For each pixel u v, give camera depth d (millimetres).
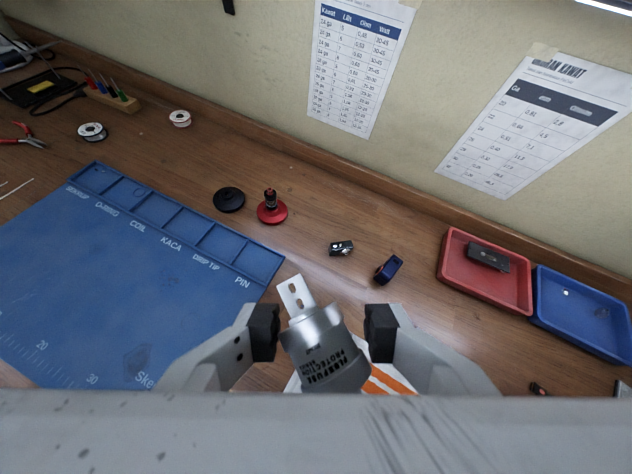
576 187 358
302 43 372
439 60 312
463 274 456
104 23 528
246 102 523
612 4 144
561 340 414
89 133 514
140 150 529
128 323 350
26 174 464
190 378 59
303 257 440
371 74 362
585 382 382
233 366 76
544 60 268
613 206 356
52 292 360
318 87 417
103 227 423
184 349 341
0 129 515
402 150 442
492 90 311
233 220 463
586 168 333
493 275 462
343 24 327
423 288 435
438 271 447
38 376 308
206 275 400
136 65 591
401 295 423
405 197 510
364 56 347
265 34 387
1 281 360
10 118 534
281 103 482
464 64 303
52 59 660
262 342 82
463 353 384
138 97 622
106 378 315
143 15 465
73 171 480
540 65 273
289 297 95
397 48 321
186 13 421
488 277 458
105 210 440
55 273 375
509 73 291
